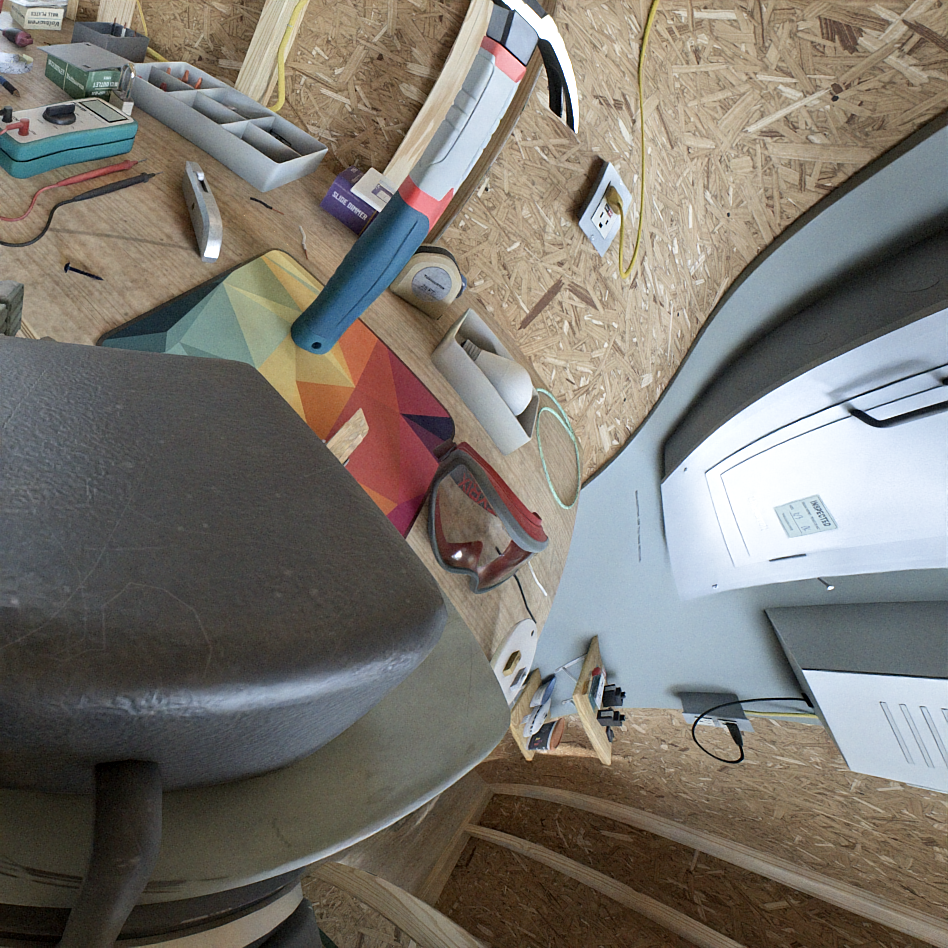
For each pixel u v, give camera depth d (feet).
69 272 1.157
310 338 1.074
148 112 1.920
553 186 1.039
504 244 1.346
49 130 1.391
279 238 1.454
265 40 1.976
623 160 0.581
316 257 1.428
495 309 1.466
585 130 0.768
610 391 0.880
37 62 2.189
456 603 0.657
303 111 2.220
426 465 0.922
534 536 0.546
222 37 2.416
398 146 1.845
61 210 1.326
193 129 1.767
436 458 0.940
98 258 1.212
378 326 1.253
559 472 0.947
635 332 0.695
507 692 0.286
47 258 1.178
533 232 1.199
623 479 0.649
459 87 1.286
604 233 0.766
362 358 1.138
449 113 0.613
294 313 1.206
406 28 1.512
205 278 1.238
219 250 1.243
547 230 1.131
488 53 0.470
